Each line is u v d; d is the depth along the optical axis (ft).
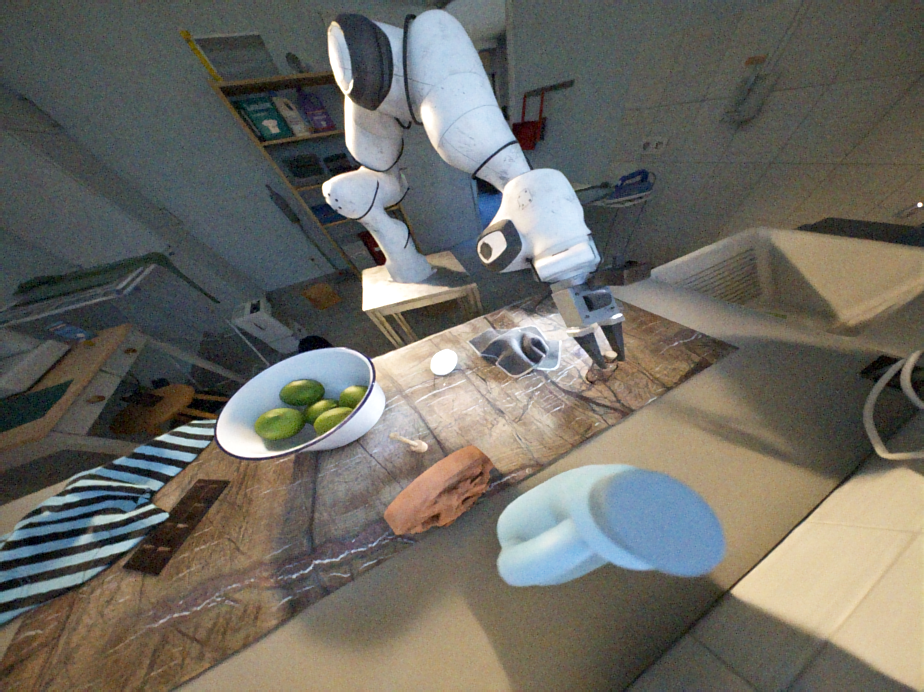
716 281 2.730
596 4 3.694
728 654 0.625
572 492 0.473
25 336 3.237
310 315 7.794
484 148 1.156
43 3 4.156
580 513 0.439
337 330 6.957
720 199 3.902
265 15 5.128
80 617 0.959
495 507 1.052
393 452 1.288
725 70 3.133
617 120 4.354
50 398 2.761
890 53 2.338
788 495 0.953
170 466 1.370
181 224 6.792
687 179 4.073
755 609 0.694
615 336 1.210
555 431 1.256
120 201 5.166
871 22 2.323
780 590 0.703
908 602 0.517
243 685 0.785
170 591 0.981
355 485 1.190
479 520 1.026
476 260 9.201
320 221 7.784
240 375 5.558
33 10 4.160
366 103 1.236
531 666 0.739
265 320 5.427
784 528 0.887
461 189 9.053
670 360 1.486
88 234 5.067
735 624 0.687
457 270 2.977
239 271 8.109
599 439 1.205
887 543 0.652
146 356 5.360
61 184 4.502
